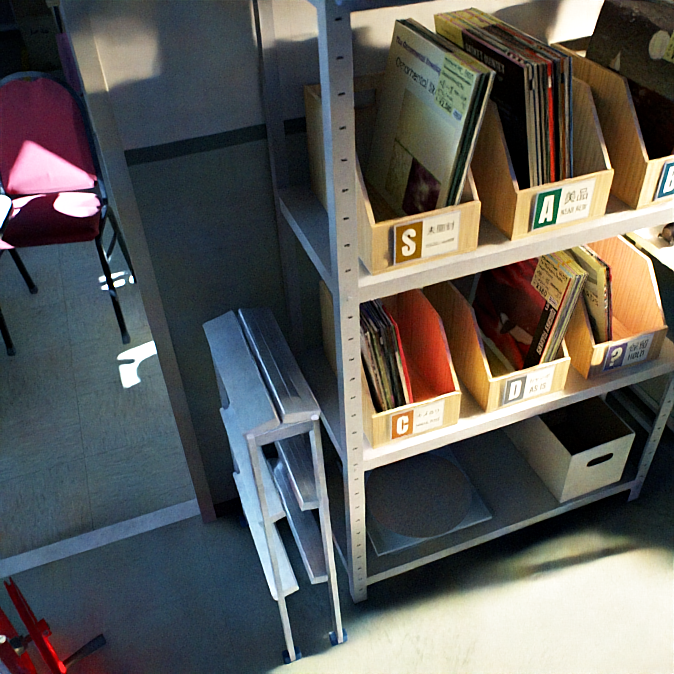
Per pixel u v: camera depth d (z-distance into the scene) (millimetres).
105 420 2418
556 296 1504
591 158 1340
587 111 1316
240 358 1427
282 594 1576
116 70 1258
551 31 1524
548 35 1527
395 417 1501
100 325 2817
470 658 1752
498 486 2024
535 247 1319
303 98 1414
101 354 2682
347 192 1097
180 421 1807
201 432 1868
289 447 1595
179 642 1811
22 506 2155
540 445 1982
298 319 1738
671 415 2033
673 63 1322
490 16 1313
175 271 1547
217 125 1384
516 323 1652
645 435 2279
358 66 1415
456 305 1615
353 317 1258
